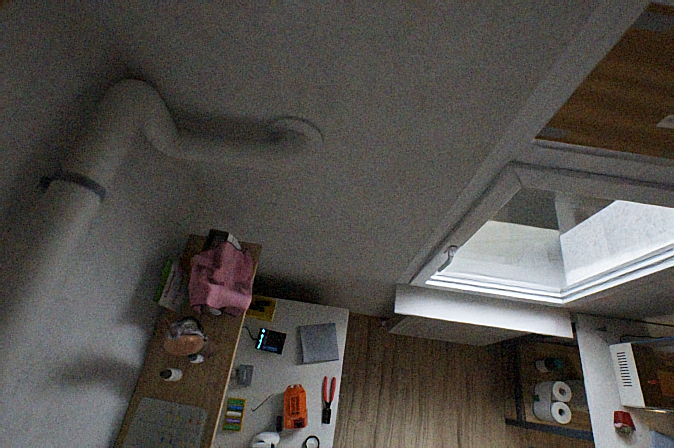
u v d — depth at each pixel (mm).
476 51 546
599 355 1605
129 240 780
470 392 2313
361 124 736
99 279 697
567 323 1645
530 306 1674
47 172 538
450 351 2427
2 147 462
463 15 498
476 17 498
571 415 2107
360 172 897
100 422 768
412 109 677
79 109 582
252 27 563
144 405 874
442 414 2247
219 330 965
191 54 628
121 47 634
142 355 909
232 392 1554
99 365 736
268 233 1354
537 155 742
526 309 1667
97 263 685
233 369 1570
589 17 475
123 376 833
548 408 1944
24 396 556
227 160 751
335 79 637
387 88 639
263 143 747
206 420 866
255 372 1596
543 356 2256
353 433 2176
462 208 985
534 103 620
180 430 853
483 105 642
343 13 521
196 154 749
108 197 688
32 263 448
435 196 949
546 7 471
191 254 1061
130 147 734
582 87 598
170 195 936
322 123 750
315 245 1399
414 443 2167
